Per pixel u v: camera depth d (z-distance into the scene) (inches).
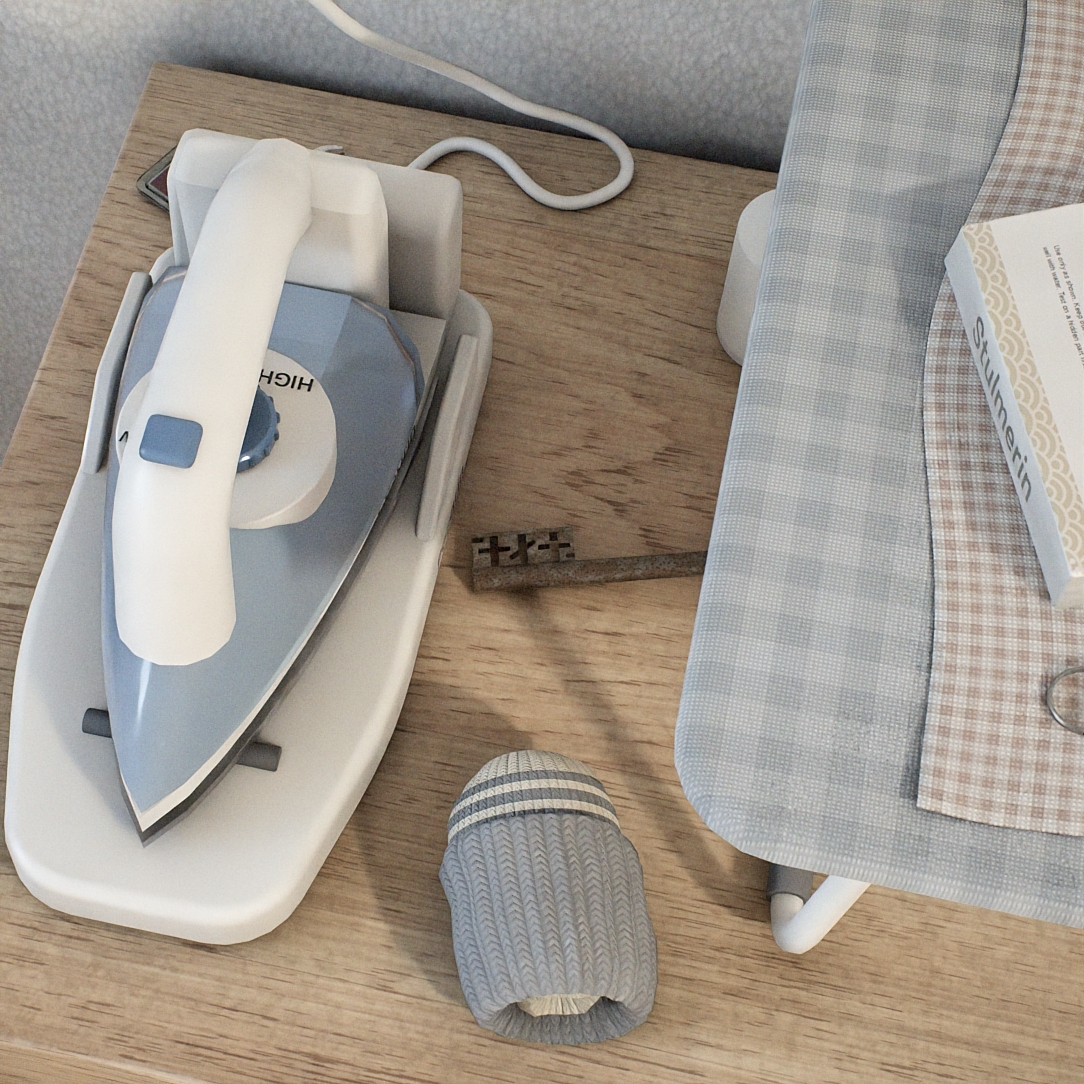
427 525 31.18
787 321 24.60
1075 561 22.20
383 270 30.20
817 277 24.91
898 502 23.44
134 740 27.65
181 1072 28.51
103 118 39.62
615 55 35.55
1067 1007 29.18
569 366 34.14
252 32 36.92
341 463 29.02
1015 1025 29.04
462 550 32.46
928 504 23.43
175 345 26.37
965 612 22.75
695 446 33.45
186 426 25.60
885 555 23.11
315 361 29.18
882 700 22.26
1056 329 23.65
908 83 26.36
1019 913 21.55
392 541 31.18
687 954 29.42
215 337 26.34
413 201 30.85
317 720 29.76
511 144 36.33
